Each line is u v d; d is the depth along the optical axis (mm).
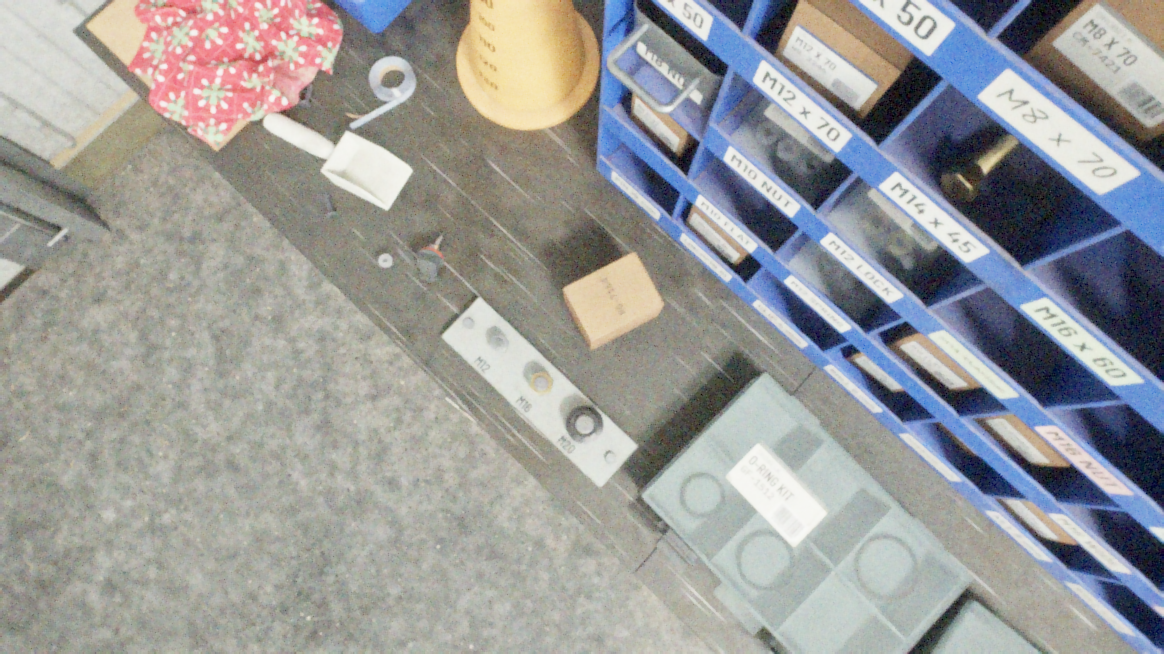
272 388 1838
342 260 918
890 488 876
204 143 942
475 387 893
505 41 818
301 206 929
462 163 940
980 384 625
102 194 1919
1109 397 511
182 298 1874
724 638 847
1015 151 519
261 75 915
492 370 885
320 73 959
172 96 937
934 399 718
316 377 1843
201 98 924
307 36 961
